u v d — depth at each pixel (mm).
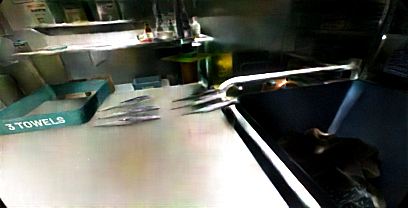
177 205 201
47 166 270
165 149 292
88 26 1916
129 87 2199
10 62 1845
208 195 210
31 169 265
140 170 252
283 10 2267
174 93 514
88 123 383
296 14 2333
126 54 2165
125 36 2034
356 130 654
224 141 302
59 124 369
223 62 2244
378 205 543
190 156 273
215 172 242
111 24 1951
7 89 2095
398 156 532
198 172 244
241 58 2298
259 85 2537
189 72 1539
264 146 330
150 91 540
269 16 2273
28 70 2031
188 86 561
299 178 278
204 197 208
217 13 2121
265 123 634
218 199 205
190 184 226
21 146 320
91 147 306
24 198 219
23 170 264
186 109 418
